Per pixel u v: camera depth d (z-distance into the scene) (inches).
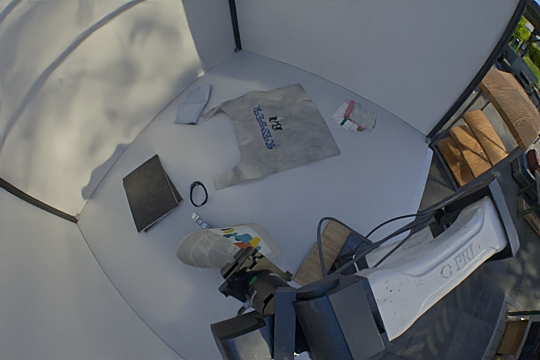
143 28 17.81
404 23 16.35
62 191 18.39
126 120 24.51
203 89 29.95
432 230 9.69
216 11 25.42
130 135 26.62
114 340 11.13
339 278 6.72
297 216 22.98
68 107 14.75
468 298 39.98
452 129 52.23
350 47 24.08
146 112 27.18
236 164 25.55
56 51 9.26
